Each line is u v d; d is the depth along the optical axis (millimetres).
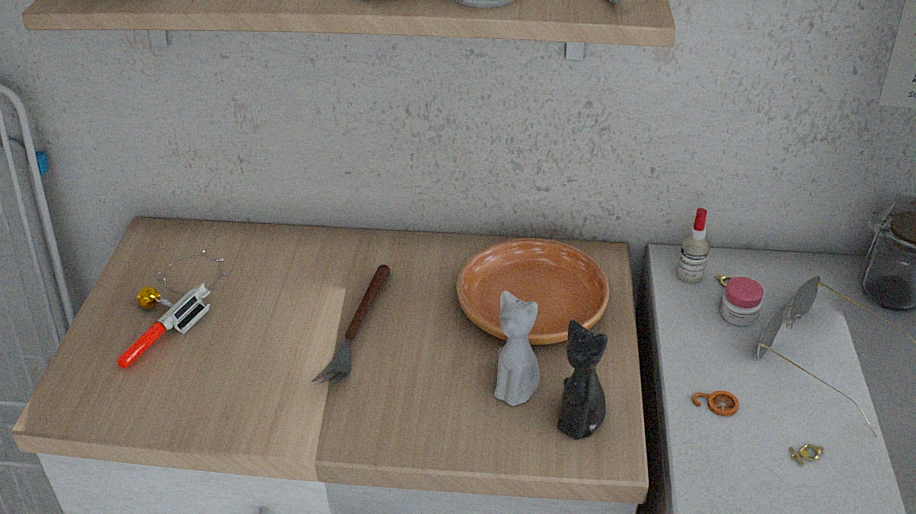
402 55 951
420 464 814
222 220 1102
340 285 1007
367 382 893
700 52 920
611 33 784
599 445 832
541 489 810
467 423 853
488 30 793
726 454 822
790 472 804
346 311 974
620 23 784
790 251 1060
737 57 920
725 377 898
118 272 1022
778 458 817
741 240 1057
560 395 880
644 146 993
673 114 966
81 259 1160
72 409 858
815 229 1038
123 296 990
